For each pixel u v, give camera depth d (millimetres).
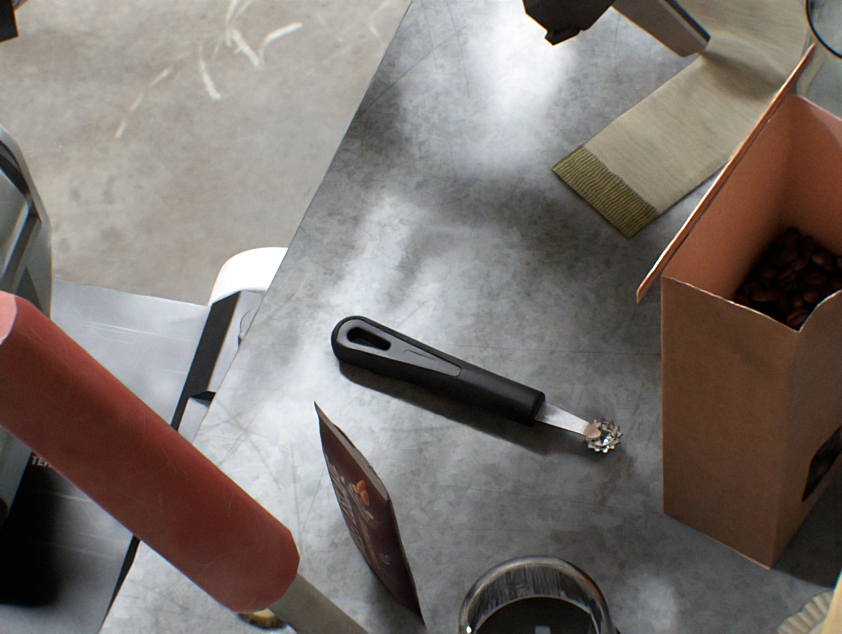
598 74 1251
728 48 1222
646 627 1074
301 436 1149
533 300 1177
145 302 2009
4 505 1793
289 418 1156
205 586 565
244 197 2265
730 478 1020
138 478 533
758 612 1071
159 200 2275
